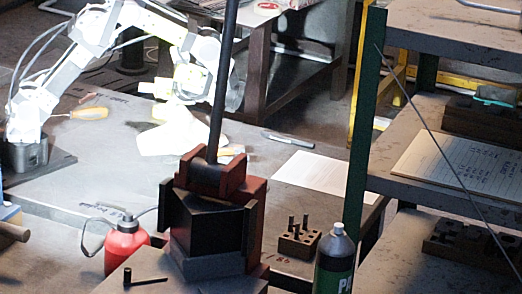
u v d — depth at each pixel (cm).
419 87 242.2
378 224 267.0
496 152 215.5
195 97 242.7
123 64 512.8
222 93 184.8
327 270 196.5
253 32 428.6
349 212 207.9
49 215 237.0
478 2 207.6
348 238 196.9
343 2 497.6
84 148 261.2
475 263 231.9
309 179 255.3
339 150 270.6
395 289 222.3
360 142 201.7
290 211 241.4
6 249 219.0
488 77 527.2
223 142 266.6
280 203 244.3
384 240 239.4
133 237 208.8
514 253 235.4
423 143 216.7
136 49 509.0
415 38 190.8
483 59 187.4
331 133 484.9
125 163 255.9
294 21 556.3
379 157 210.5
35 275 211.5
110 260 209.7
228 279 192.9
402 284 224.2
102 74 508.5
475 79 499.7
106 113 275.1
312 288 201.3
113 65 520.8
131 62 511.0
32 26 574.8
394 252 235.2
